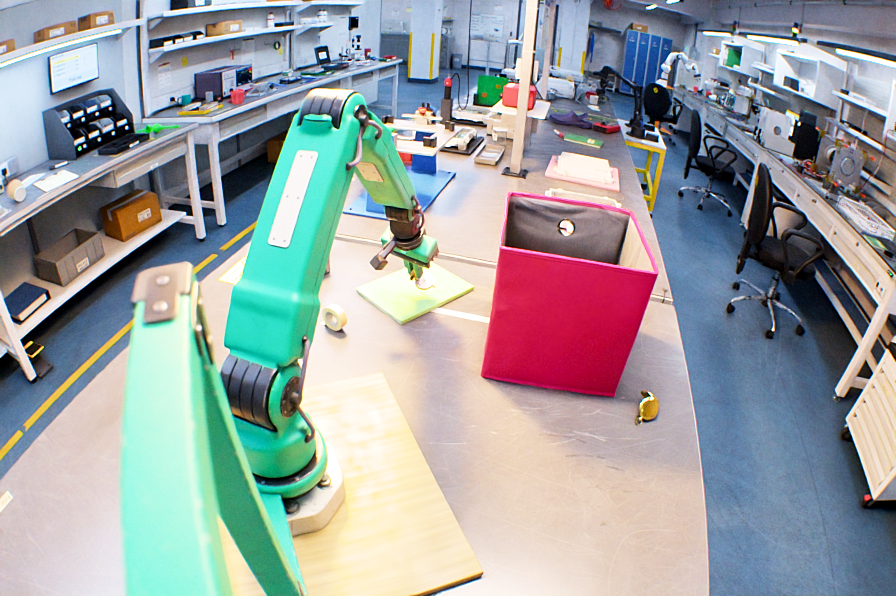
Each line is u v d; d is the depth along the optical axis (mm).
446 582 564
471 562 593
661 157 3623
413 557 595
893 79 2202
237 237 3214
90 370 1967
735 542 1413
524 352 887
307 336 546
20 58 1593
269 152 4553
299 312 521
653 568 586
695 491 704
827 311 2877
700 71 7333
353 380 889
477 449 789
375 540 614
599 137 2752
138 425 139
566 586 572
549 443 804
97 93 2485
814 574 1203
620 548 622
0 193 1767
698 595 535
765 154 3677
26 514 520
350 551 595
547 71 2862
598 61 11214
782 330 2631
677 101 7326
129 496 115
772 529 1432
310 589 536
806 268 2346
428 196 1678
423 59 9098
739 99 4440
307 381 898
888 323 2268
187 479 125
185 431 141
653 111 6475
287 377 529
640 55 10411
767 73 4780
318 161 545
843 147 2357
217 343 967
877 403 1527
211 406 243
